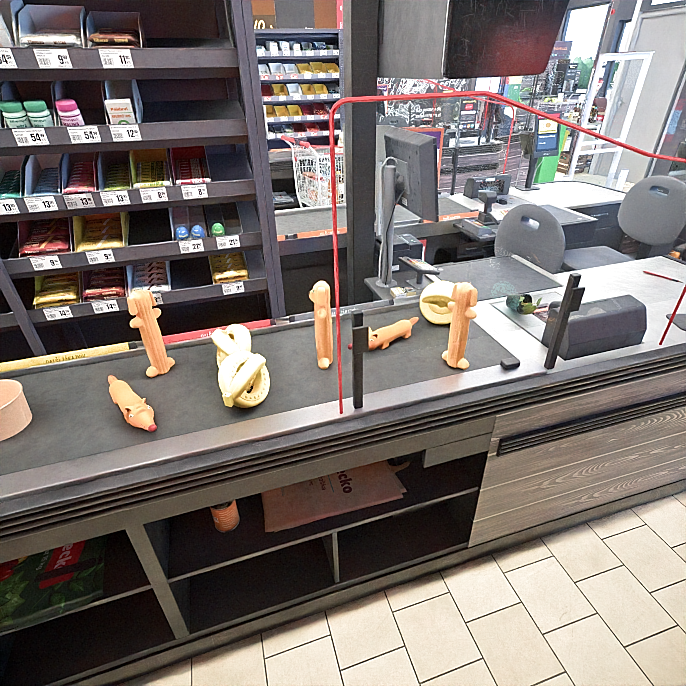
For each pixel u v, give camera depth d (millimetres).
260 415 1135
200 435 1050
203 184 1309
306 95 4659
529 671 1341
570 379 1237
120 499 971
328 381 1252
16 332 1660
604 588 1543
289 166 4289
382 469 1477
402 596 1530
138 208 1306
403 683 1320
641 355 1319
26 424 1122
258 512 1368
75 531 997
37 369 1320
